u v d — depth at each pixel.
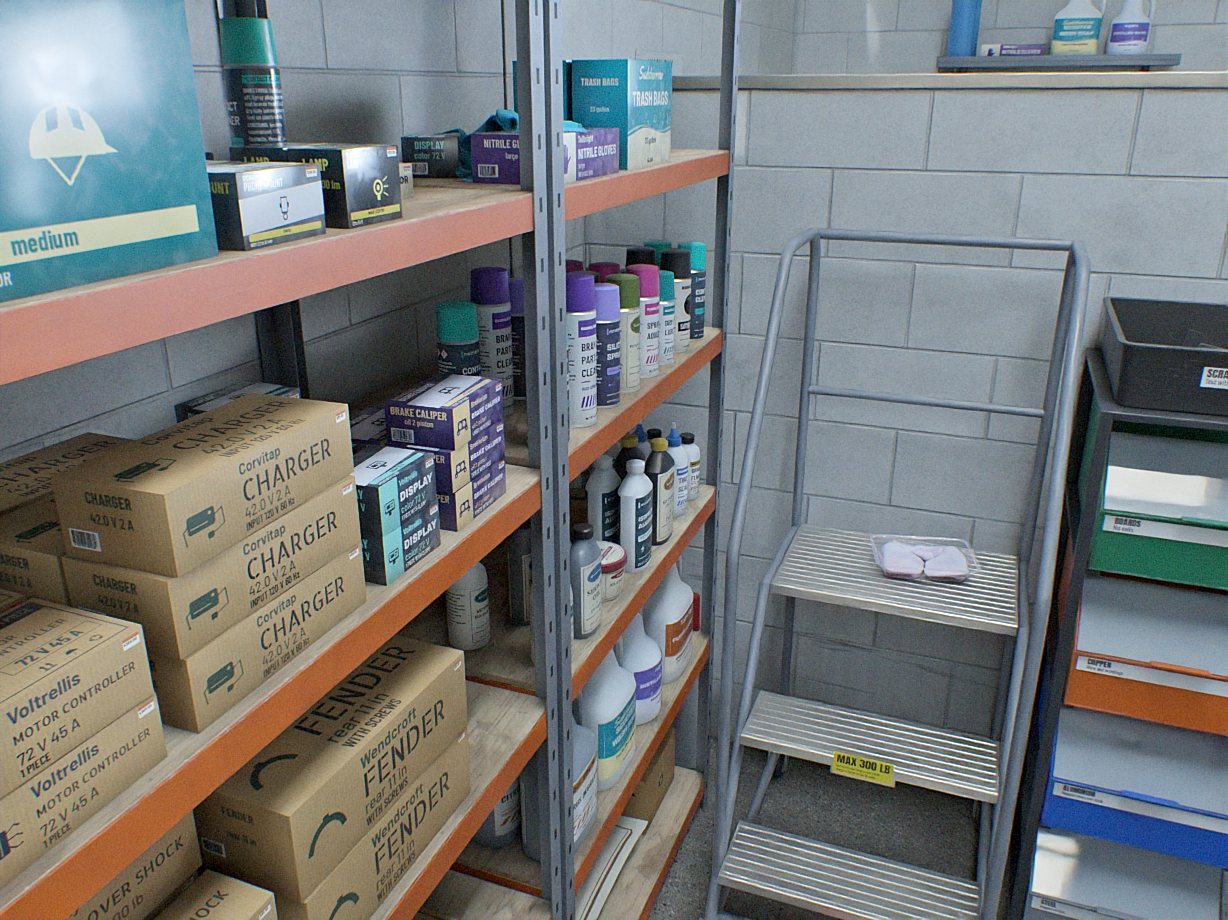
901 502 2.484
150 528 0.769
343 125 1.598
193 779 0.802
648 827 2.430
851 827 2.577
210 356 1.390
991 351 2.287
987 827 2.406
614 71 1.533
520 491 1.321
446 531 1.202
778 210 2.364
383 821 1.126
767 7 4.013
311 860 1.009
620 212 2.513
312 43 1.504
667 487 2.009
